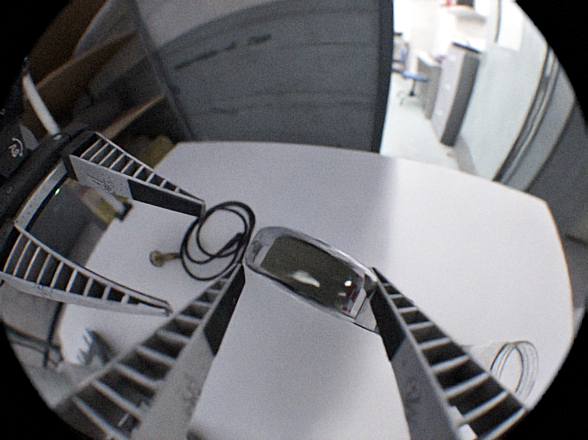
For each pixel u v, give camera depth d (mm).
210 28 527
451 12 1082
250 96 792
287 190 388
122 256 352
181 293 285
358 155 424
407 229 295
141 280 308
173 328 54
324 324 233
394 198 337
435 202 316
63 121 1139
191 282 296
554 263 155
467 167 1182
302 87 691
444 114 1452
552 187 405
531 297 153
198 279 291
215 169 475
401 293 69
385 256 275
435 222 292
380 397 159
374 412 148
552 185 401
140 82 809
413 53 2034
